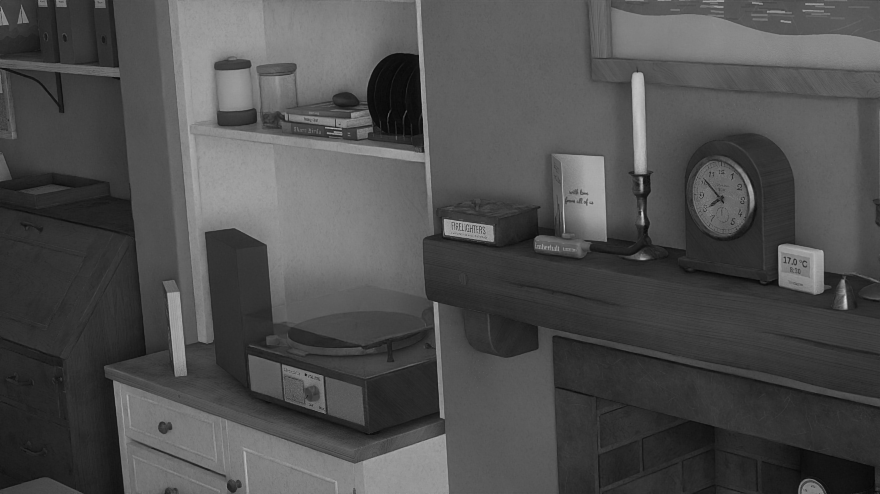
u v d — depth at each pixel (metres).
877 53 2.455
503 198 3.144
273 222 4.209
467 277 2.969
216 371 3.850
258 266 3.664
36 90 5.075
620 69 2.822
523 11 3.014
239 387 3.712
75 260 4.376
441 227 3.017
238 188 4.126
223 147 4.082
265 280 3.676
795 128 2.608
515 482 3.264
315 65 3.990
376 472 3.297
